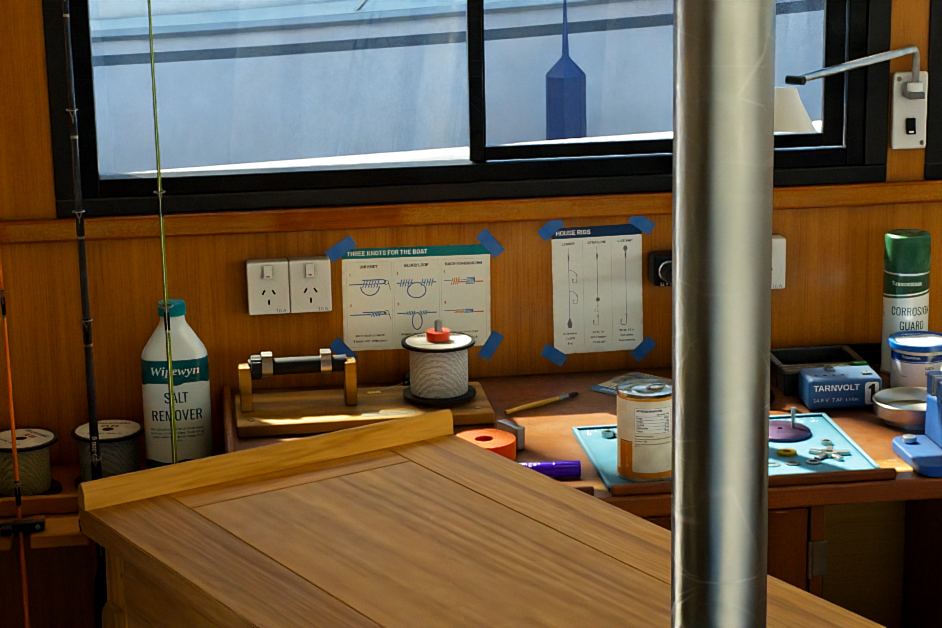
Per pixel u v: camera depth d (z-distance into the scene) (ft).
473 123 9.712
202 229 9.593
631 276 9.957
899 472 8.477
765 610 0.873
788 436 8.858
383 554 6.714
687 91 0.814
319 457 7.646
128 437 9.367
